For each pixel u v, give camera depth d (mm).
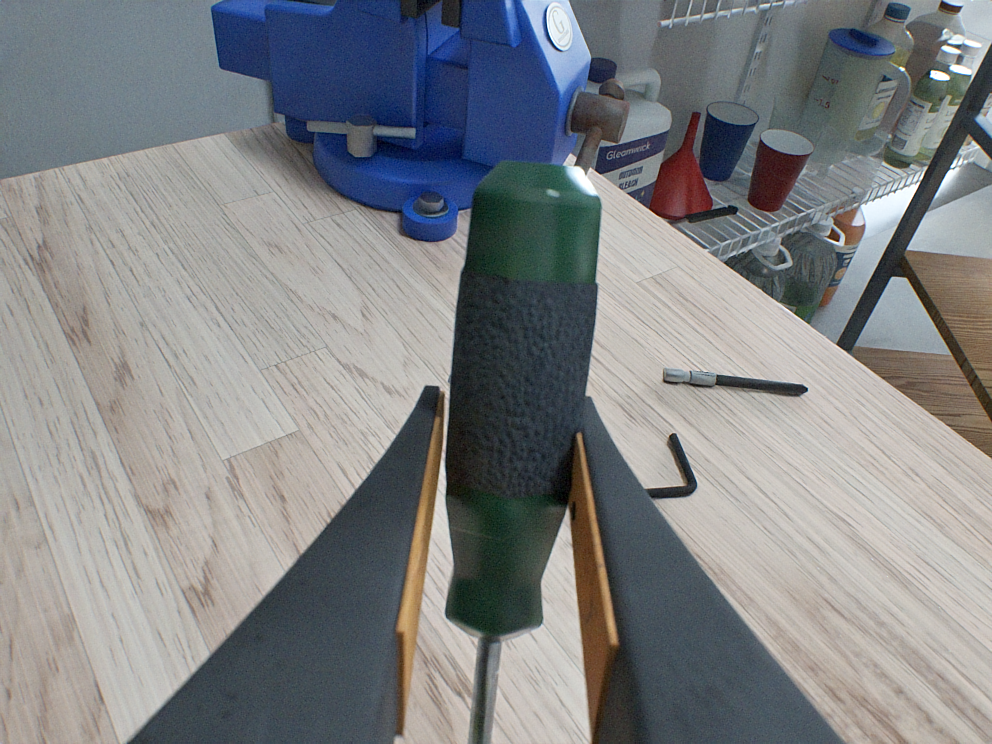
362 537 122
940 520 349
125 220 453
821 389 406
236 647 99
